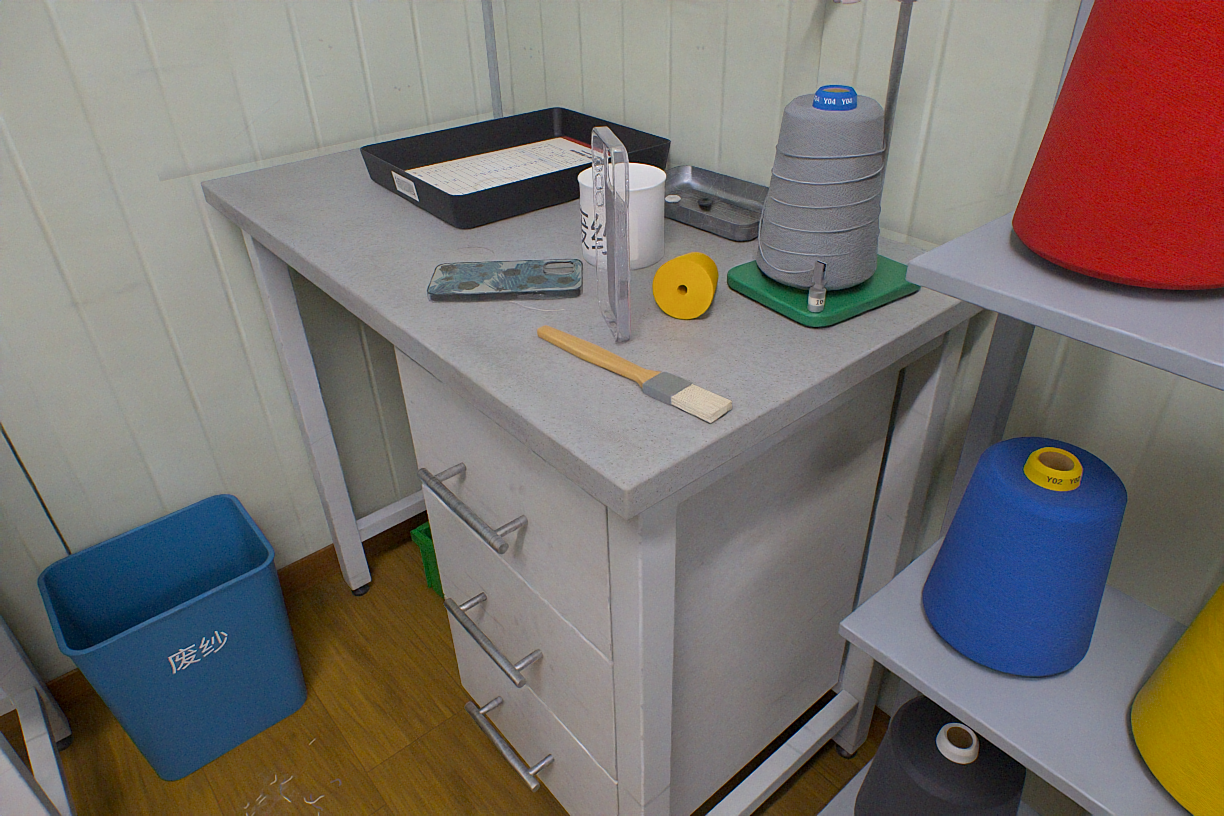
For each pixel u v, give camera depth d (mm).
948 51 779
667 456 561
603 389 636
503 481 767
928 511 1011
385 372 1483
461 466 825
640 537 603
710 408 594
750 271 779
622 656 704
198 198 1157
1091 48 418
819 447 823
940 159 826
